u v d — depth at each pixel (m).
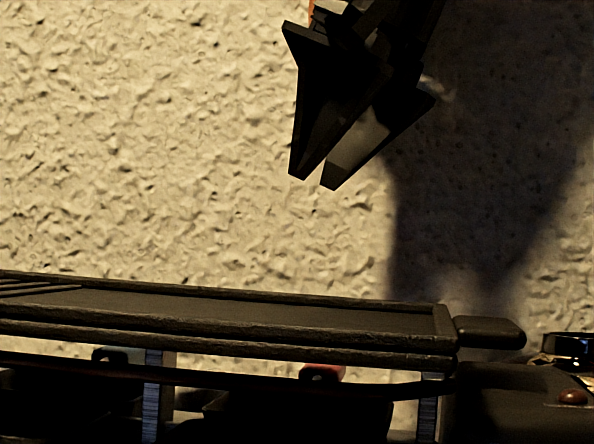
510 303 0.748
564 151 0.748
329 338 0.398
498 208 0.751
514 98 0.752
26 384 0.624
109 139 0.779
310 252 0.763
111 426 0.517
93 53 0.782
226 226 0.769
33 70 0.786
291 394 0.439
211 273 0.769
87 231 0.778
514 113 0.752
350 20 0.626
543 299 0.746
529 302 0.747
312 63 0.642
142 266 0.774
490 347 0.468
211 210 0.770
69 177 0.781
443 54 0.758
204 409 0.533
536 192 0.749
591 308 0.743
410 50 0.655
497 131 0.753
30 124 0.785
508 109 0.752
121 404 0.534
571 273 0.745
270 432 0.501
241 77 0.771
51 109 0.784
